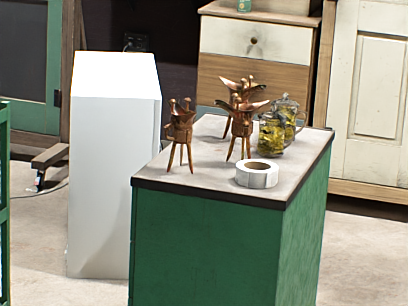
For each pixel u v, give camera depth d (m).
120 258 4.386
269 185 3.033
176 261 3.088
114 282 4.381
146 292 3.145
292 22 5.035
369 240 4.969
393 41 4.947
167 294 3.127
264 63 5.135
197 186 3.002
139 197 3.065
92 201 4.299
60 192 5.324
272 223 2.969
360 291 4.434
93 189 4.283
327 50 5.040
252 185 3.023
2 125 3.613
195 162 3.210
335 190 5.222
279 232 2.971
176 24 5.754
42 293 4.239
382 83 5.016
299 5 5.135
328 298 4.355
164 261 3.099
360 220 5.205
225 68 5.199
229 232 3.014
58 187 5.389
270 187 3.039
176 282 3.107
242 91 3.357
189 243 3.060
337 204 5.397
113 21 5.853
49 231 4.844
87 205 4.302
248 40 5.126
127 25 5.836
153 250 3.099
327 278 4.541
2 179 3.672
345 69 5.041
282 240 2.998
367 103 5.063
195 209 3.025
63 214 5.050
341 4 4.960
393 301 4.358
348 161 5.163
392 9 4.900
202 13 5.149
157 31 5.796
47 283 4.329
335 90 5.083
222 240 3.028
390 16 4.911
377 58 4.990
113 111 4.192
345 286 4.474
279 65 5.117
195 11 5.634
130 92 4.251
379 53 4.980
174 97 5.874
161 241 3.084
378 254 4.817
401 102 5.022
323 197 3.602
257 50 5.127
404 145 5.063
